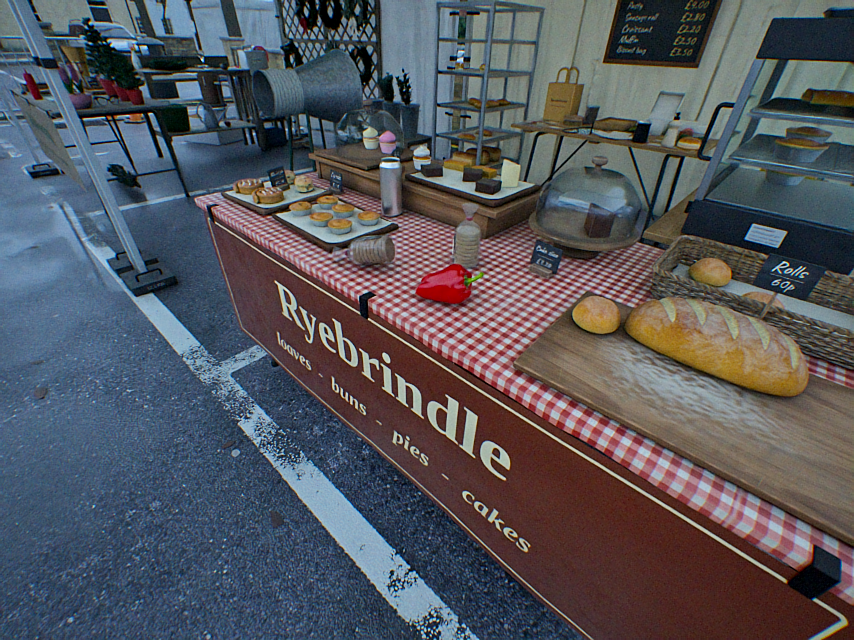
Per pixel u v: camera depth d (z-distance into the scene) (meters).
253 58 4.688
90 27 3.022
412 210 1.264
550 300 0.853
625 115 2.845
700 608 0.557
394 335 0.817
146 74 3.820
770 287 0.668
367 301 0.837
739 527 0.470
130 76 2.875
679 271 0.966
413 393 0.860
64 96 1.736
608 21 2.690
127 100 3.103
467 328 0.761
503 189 1.142
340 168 1.409
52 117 2.671
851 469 0.505
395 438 1.025
